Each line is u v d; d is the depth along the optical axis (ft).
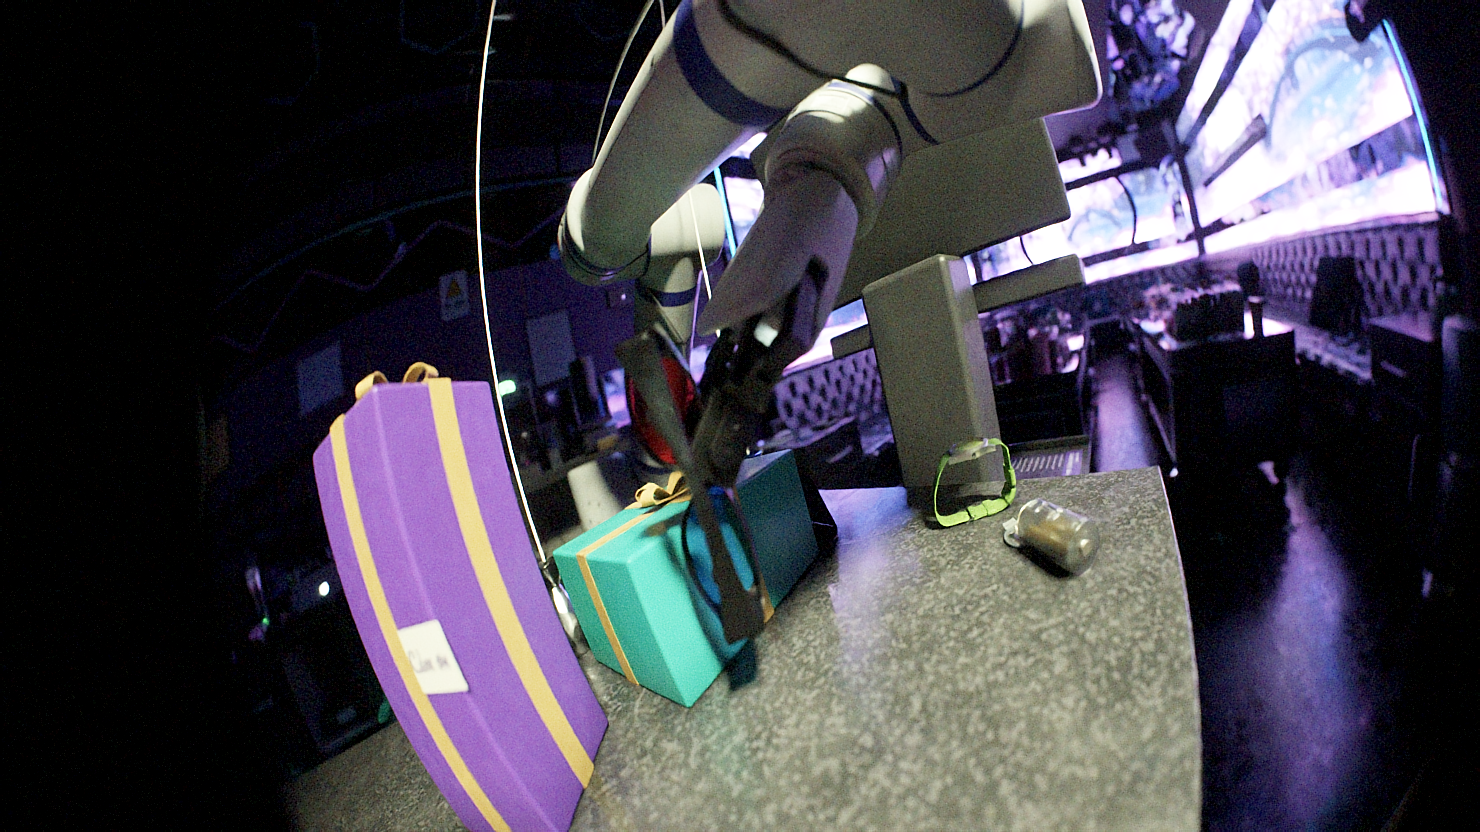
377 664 0.263
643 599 0.671
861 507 1.566
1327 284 3.037
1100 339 16.139
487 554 0.475
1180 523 3.889
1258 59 3.397
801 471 6.056
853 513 1.533
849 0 0.336
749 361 0.658
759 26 0.416
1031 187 1.360
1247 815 0.877
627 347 0.533
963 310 1.600
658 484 2.864
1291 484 2.946
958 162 1.481
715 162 0.809
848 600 0.971
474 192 3.889
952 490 1.415
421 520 0.332
